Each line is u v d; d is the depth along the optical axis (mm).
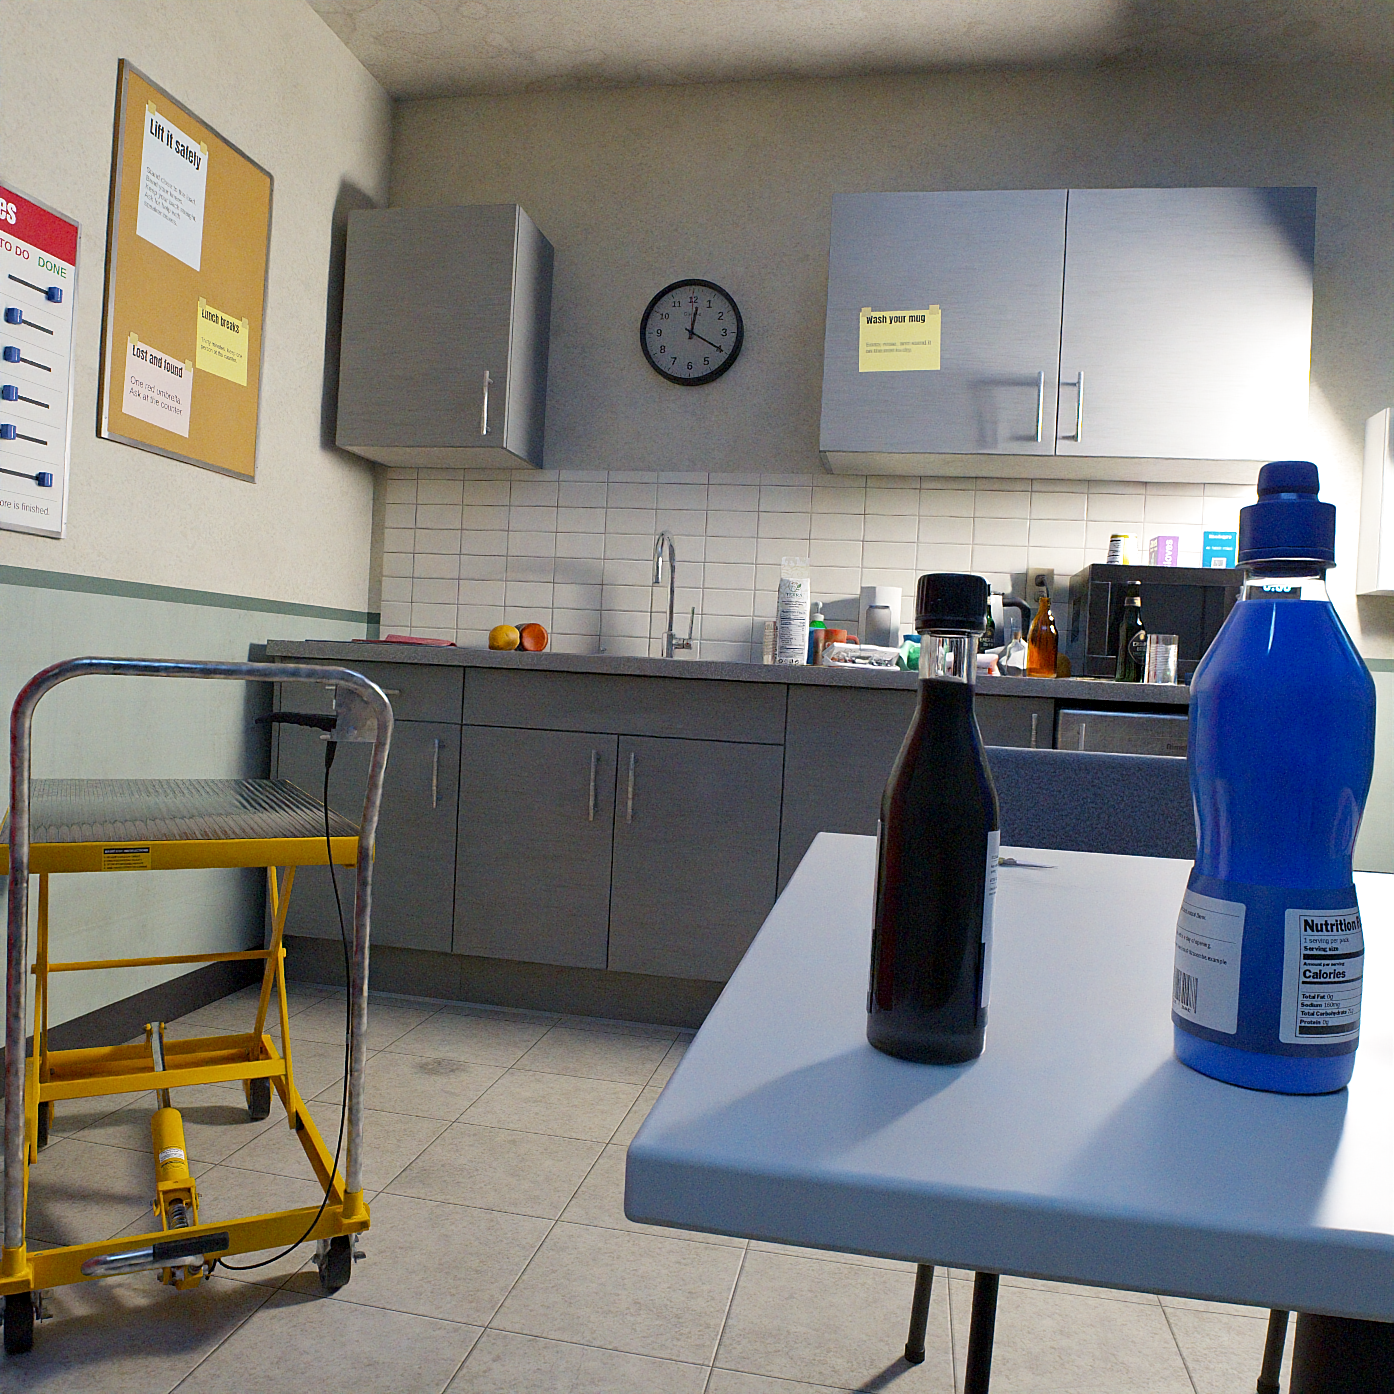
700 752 2622
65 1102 2068
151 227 2320
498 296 2961
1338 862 398
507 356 2959
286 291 2862
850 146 3102
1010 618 3033
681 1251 1670
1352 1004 396
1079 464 2785
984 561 3043
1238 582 2517
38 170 2021
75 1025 2251
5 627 2023
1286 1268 294
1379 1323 587
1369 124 2839
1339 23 2680
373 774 1380
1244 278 2602
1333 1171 331
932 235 2741
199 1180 1800
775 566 3154
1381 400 2848
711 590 3191
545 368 3249
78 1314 1407
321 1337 1399
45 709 2133
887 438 2771
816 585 3133
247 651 2795
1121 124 2961
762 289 3157
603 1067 2438
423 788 2758
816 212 3124
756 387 3165
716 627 3190
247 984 2867
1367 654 2867
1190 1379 1396
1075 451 2685
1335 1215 302
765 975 526
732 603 3180
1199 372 2626
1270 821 398
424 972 2836
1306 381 2580
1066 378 2686
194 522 2554
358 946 1426
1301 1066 392
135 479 2347
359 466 3304
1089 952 604
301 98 2863
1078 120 2982
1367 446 2833
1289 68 2875
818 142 3119
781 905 691
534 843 2705
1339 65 2850
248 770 2828
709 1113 357
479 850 2732
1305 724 391
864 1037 441
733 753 2607
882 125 3084
